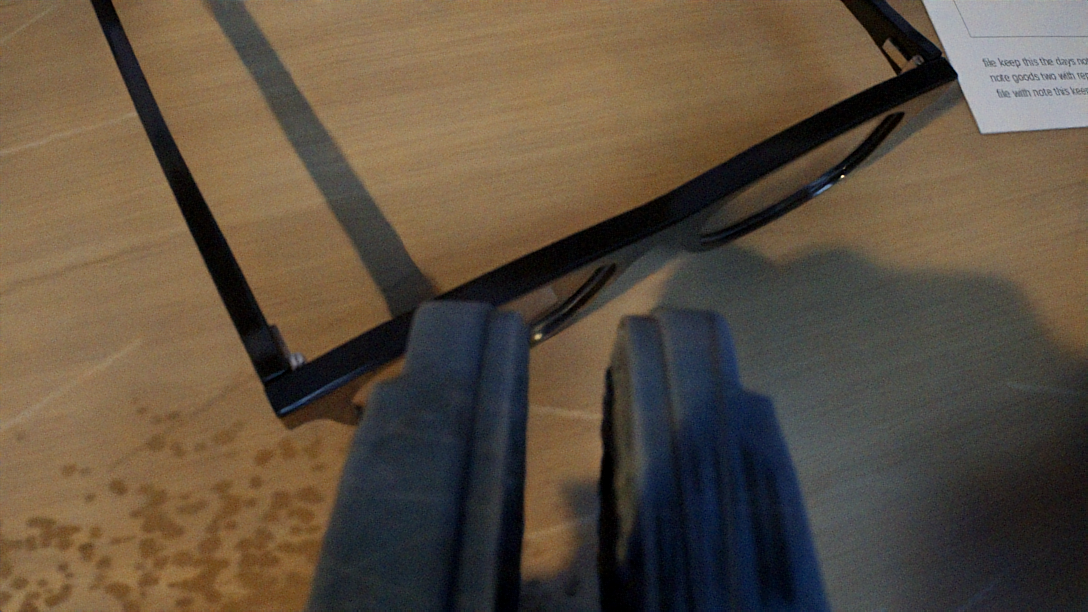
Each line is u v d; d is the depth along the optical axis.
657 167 0.188
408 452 0.068
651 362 0.079
